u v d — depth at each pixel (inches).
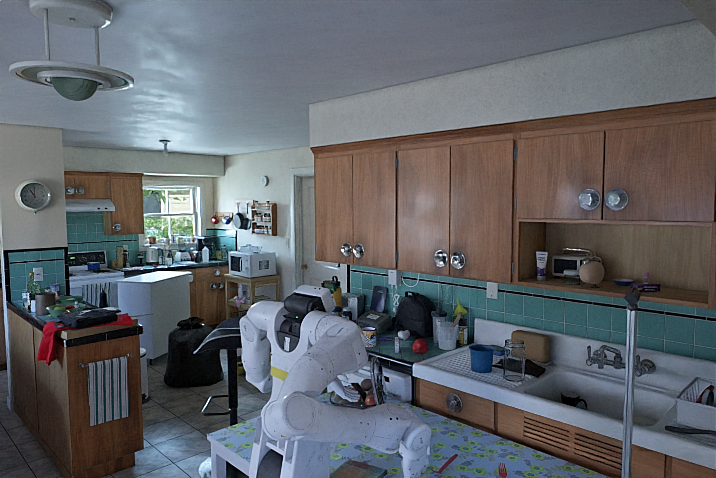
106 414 124.35
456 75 100.25
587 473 70.93
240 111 142.92
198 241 279.49
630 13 69.22
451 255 103.78
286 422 41.88
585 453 76.71
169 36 77.87
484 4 65.78
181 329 189.45
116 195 243.27
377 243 118.75
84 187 233.39
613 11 68.46
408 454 52.46
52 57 88.83
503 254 95.59
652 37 75.54
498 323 109.43
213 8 66.68
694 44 71.86
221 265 270.01
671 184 75.22
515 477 70.00
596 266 86.38
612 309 93.61
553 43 82.31
